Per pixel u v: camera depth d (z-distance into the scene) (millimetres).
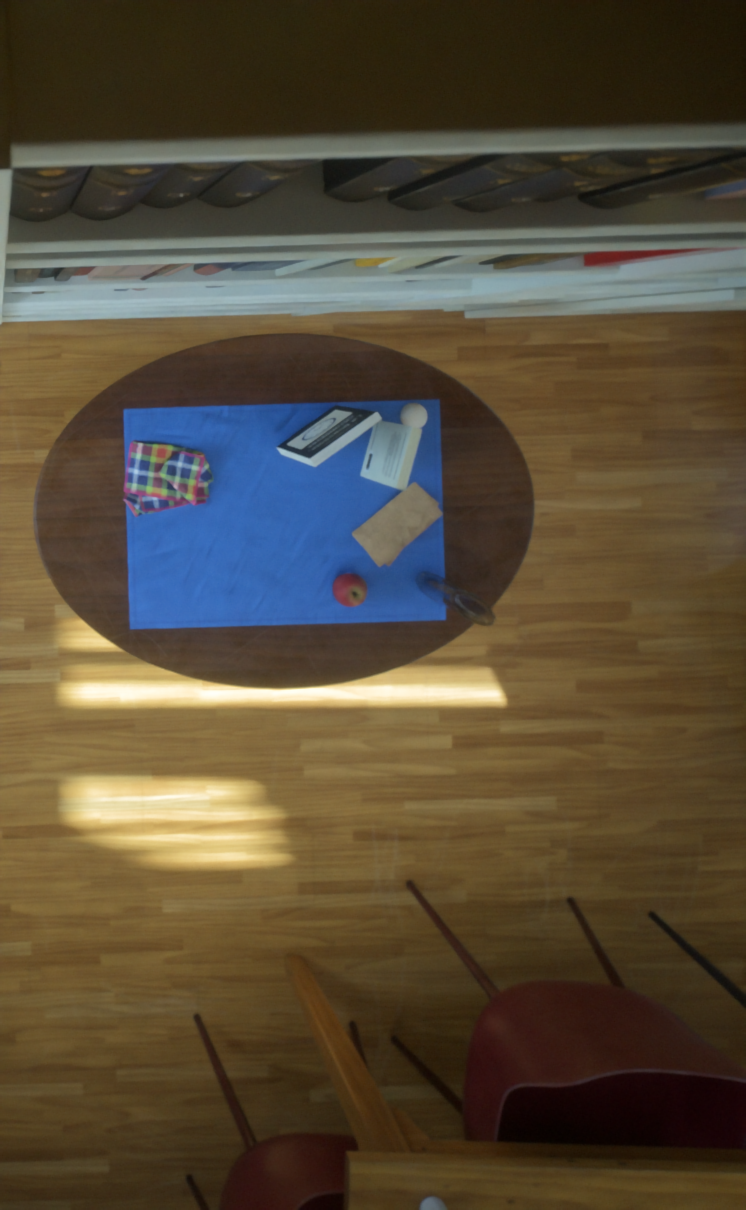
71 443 1992
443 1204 1977
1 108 380
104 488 1992
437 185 657
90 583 1992
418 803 2750
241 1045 2750
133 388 1992
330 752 2750
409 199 709
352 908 2750
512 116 381
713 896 2750
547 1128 2301
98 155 386
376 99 381
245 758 2750
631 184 675
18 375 2750
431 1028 2750
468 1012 2750
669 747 2750
